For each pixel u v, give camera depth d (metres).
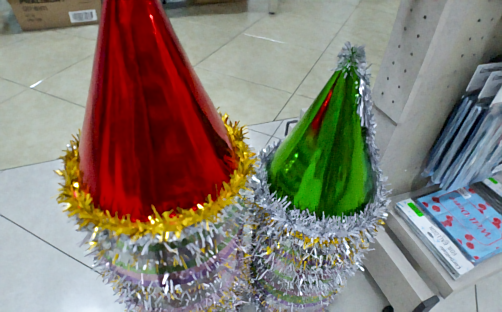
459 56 0.424
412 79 0.421
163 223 0.272
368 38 1.721
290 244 0.434
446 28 0.381
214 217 0.298
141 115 0.244
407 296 0.537
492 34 0.419
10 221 0.725
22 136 0.955
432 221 0.561
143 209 0.272
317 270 0.441
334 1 2.220
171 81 0.246
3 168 0.849
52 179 0.832
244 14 1.892
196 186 0.282
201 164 0.280
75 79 1.225
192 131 0.267
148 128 0.249
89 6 1.614
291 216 0.403
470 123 0.453
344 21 1.907
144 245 0.270
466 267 0.493
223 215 0.304
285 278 0.492
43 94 1.136
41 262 0.654
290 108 1.155
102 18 0.225
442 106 0.486
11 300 0.591
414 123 0.488
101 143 0.257
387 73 0.462
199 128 0.273
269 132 1.040
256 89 1.243
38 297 0.598
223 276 0.394
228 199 0.299
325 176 0.380
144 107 0.243
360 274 0.681
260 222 0.441
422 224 0.555
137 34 0.223
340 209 0.396
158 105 0.246
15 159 0.878
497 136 0.462
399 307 0.563
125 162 0.256
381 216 0.460
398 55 0.435
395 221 0.587
